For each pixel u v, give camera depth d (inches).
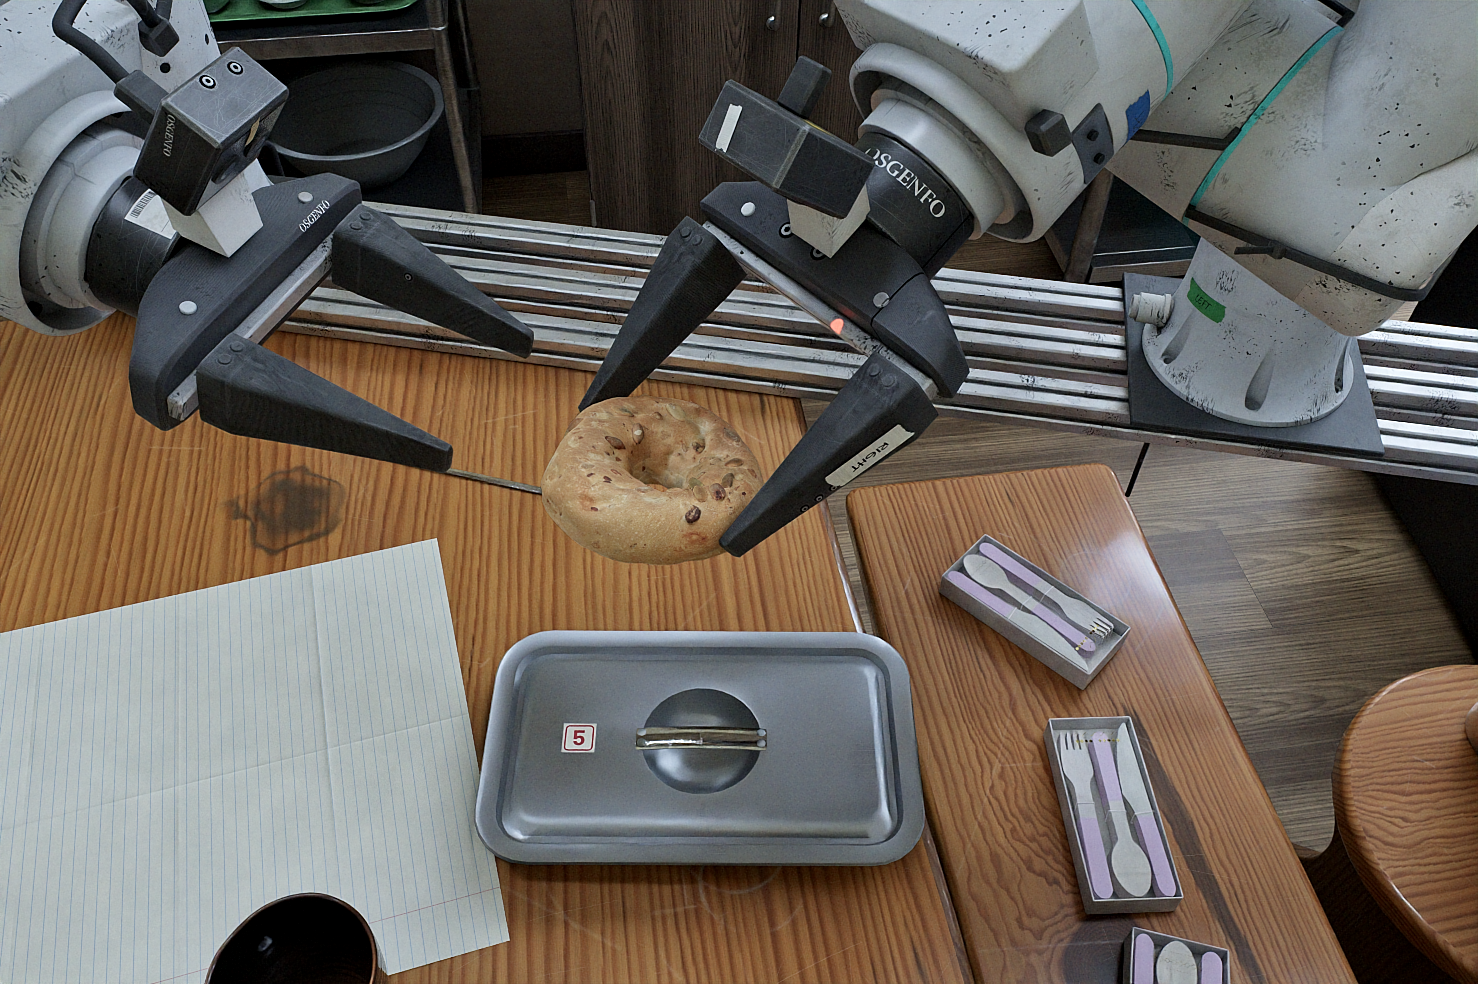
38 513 35.05
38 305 18.62
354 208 19.32
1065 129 15.75
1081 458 76.43
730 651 31.12
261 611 32.75
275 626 32.42
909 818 27.95
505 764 28.90
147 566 33.79
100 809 28.84
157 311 16.78
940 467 75.81
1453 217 18.49
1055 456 76.53
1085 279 82.80
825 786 28.42
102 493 35.58
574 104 93.36
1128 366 37.57
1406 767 42.68
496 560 34.03
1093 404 36.70
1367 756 42.96
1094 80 16.71
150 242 17.41
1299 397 35.45
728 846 27.46
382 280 19.31
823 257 17.58
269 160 84.00
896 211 17.28
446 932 26.93
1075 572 49.39
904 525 50.99
